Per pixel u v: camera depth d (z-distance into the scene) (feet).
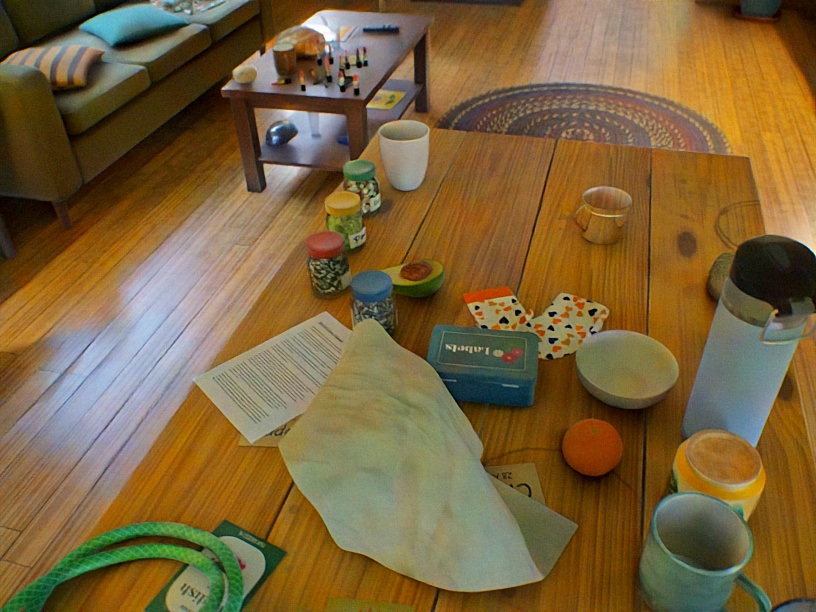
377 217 3.982
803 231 8.162
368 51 9.258
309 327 3.235
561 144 4.640
